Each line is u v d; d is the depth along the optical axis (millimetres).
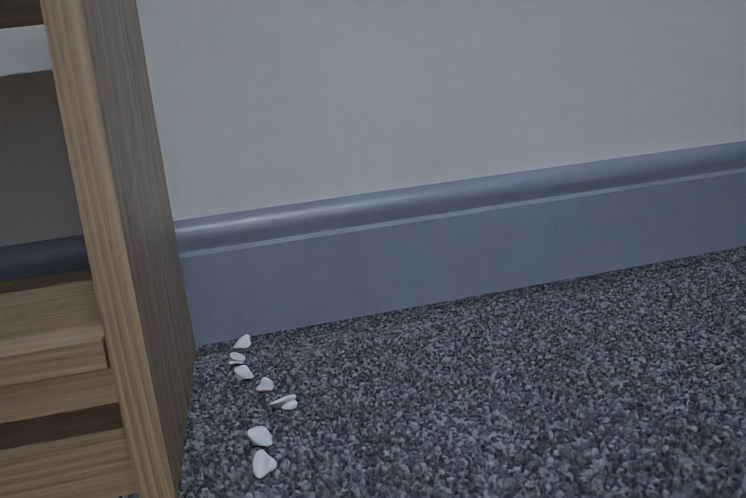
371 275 653
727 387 396
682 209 721
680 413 372
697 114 725
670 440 342
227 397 485
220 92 611
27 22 511
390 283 659
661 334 500
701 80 720
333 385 483
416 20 641
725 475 308
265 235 628
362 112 643
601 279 689
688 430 351
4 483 341
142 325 330
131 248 334
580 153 701
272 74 619
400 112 651
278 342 609
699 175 723
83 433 346
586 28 681
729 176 728
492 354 509
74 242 592
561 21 674
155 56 594
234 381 521
